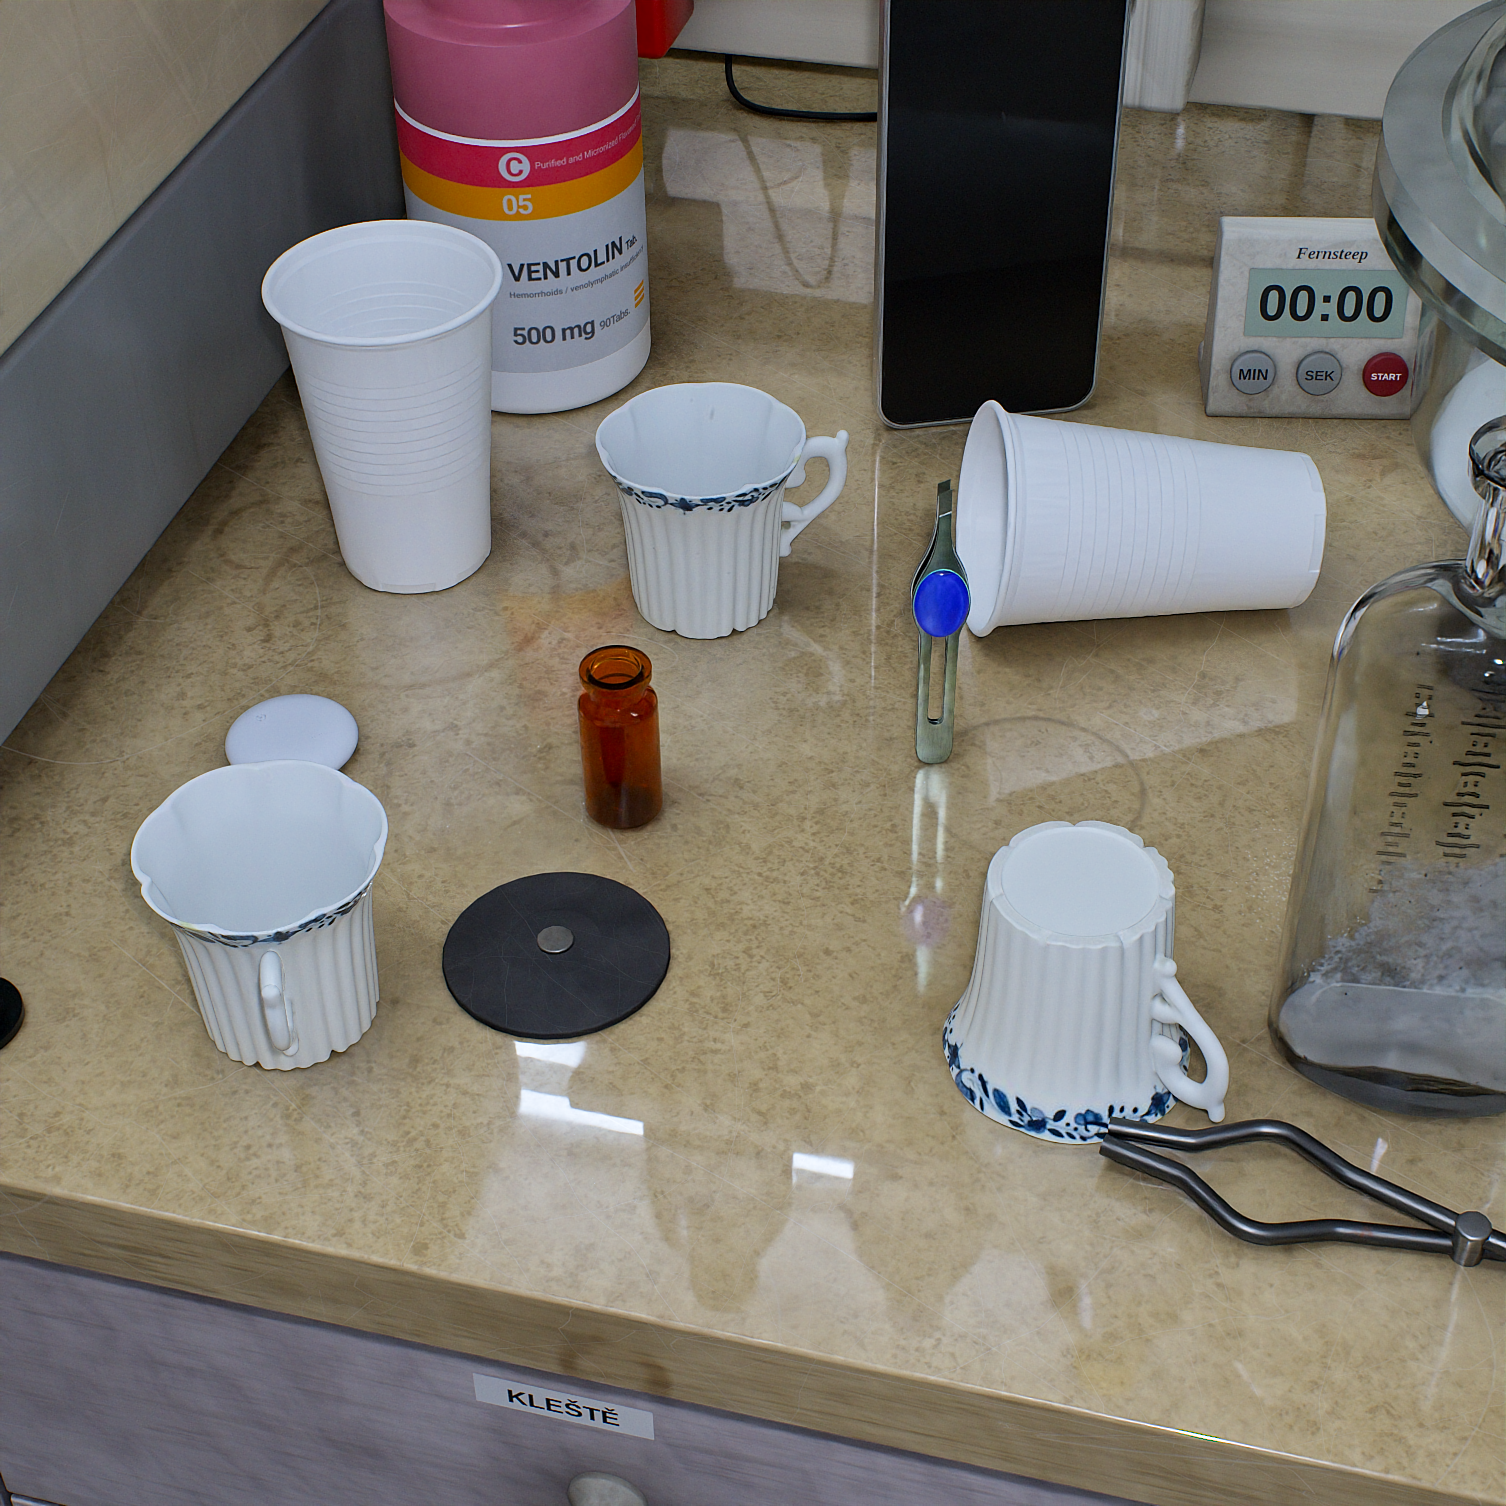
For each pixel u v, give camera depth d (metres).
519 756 0.711
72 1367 0.683
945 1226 0.581
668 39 0.881
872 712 0.724
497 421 0.844
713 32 0.914
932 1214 0.583
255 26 0.773
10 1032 0.628
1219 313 0.820
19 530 0.681
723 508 0.712
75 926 0.661
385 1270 0.577
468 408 0.732
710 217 0.949
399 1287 0.580
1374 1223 0.573
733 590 0.740
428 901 0.666
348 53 0.845
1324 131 0.996
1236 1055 0.620
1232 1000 0.634
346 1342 0.638
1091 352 0.828
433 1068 0.620
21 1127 0.608
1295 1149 0.585
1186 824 0.685
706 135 1.001
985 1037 0.601
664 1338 0.565
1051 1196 0.587
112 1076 0.620
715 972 0.644
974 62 0.752
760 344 0.879
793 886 0.668
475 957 0.646
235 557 0.786
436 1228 0.582
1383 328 0.819
